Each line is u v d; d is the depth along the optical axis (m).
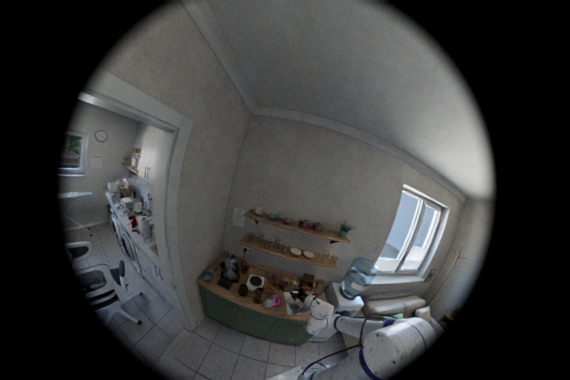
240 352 0.516
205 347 0.454
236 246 1.136
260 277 0.932
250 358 0.475
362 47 0.209
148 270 0.722
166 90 0.245
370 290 0.943
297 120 0.963
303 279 0.983
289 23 0.200
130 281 0.614
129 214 0.892
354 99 0.537
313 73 0.458
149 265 0.697
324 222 0.995
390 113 0.480
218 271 0.887
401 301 0.664
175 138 0.387
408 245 0.947
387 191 0.880
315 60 0.367
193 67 0.288
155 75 0.174
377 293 0.926
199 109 0.451
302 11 0.142
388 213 0.888
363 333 0.214
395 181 0.857
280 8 0.140
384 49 0.168
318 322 0.417
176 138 0.388
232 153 0.944
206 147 0.617
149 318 0.422
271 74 0.534
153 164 0.898
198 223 0.707
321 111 0.806
